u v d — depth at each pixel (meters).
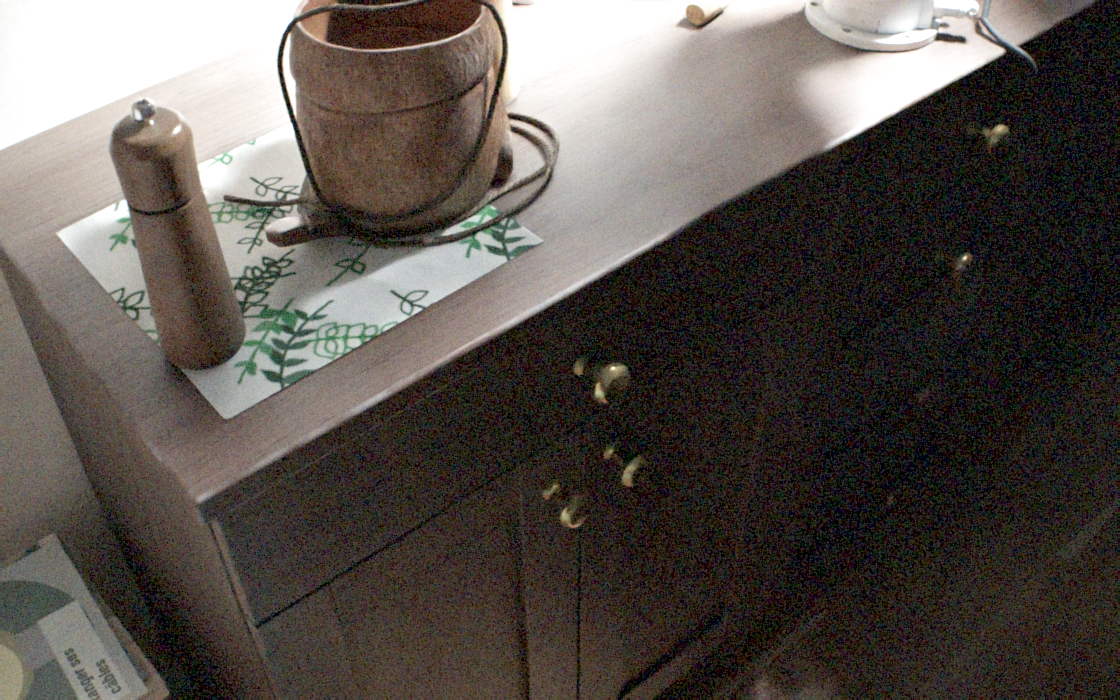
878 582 1.617
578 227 0.819
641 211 0.833
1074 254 1.550
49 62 0.912
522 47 1.008
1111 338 1.984
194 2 0.975
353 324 0.746
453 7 0.819
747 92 0.953
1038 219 1.348
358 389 0.705
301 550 0.747
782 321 1.027
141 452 0.782
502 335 0.747
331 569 0.780
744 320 0.981
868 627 1.562
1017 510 1.706
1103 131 1.375
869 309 1.163
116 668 0.982
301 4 0.768
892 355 1.251
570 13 1.055
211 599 0.851
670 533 1.130
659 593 1.193
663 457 1.032
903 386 1.319
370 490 0.762
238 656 0.889
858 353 1.183
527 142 0.898
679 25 1.039
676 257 0.856
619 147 0.893
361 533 0.781
